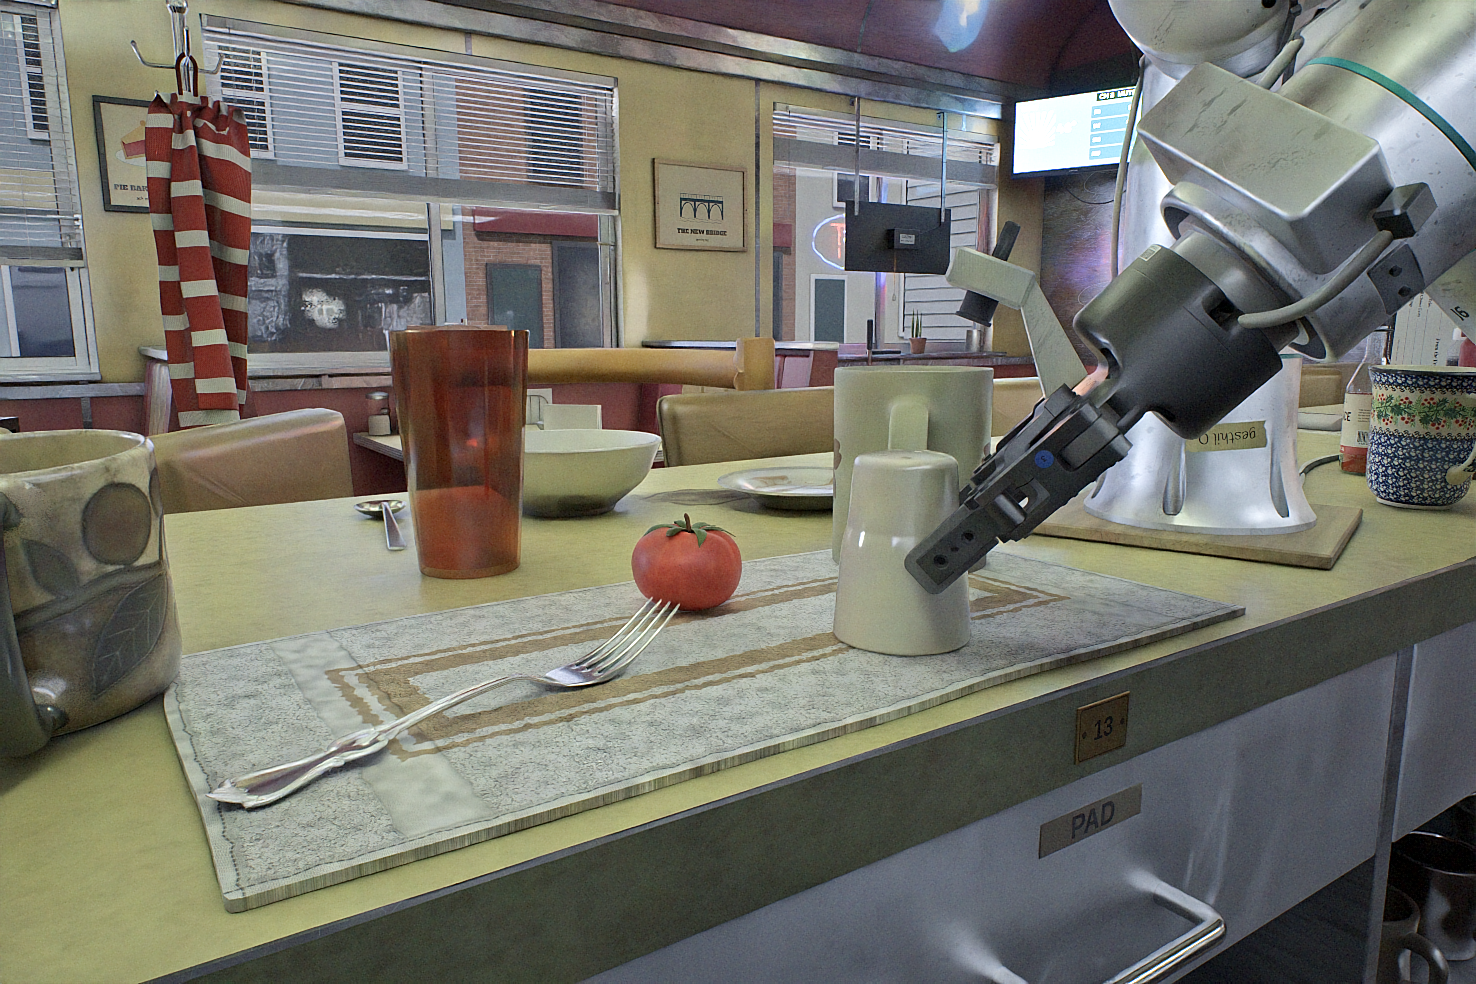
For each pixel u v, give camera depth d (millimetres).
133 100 2860
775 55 4027
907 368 653
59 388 2860
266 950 244
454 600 555
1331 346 382
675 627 489
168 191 1975
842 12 4165
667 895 311
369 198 3285
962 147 4761
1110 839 470
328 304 3336
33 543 346
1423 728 664
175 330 1996
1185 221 409
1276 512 677
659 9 3738
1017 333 5139
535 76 3549
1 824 305
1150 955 443
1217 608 517
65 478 350
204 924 253
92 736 370
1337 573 606
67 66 2776
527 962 286
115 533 369
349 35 3170
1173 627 485
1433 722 672
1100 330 406
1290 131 352
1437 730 678
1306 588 572
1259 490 677
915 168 4613
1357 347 3939
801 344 3053
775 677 418
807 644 461
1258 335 384
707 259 4030
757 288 4185
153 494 390
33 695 353
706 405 1545
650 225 3864
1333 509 762
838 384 599
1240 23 580
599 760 338
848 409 589
